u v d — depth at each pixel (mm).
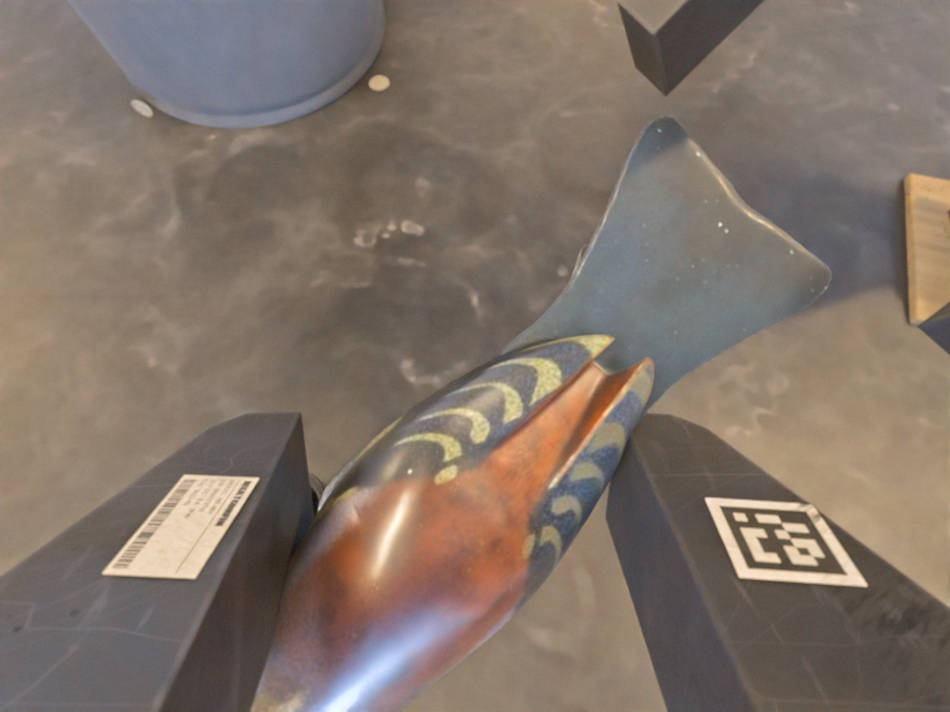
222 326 453
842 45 574
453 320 456
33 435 418
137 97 543
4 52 564
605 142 525
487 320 456
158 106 531
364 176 509
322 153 519
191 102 503
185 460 98
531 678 361
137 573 75
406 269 473
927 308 452
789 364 443
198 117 522
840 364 443
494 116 536
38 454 413
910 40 578
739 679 64
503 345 448
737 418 427
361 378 437
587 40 575
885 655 67
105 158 515
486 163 515
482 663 364
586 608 377
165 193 501
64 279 468
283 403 429
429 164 515
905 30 583
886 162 519
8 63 558
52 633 68
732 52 570
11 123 530
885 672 65
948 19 590
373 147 522
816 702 62
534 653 367
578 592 380
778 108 542
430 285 468
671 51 116
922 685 64
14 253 477
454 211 496
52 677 63
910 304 460
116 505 88
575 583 382
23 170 509
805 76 558
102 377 436
